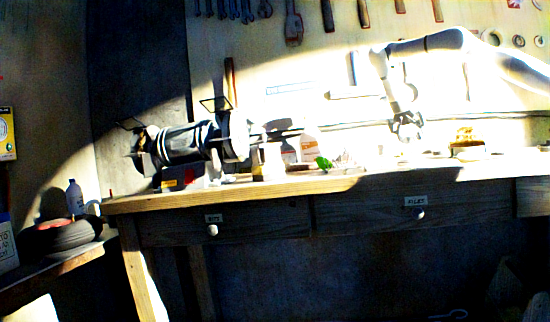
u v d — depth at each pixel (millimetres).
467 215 1023
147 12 1698
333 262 1771
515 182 981
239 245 1841
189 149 1201
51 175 1565
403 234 1686
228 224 1160
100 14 1746
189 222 1184
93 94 1841
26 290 871
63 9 1562
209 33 1647
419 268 1701
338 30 1544
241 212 1145
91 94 1844
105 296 1899
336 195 1083
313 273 1799
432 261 1683
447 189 1021
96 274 1849
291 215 1118
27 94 1384
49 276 976
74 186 1536
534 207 977
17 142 1338
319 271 1792
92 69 1815
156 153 1228
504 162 944
